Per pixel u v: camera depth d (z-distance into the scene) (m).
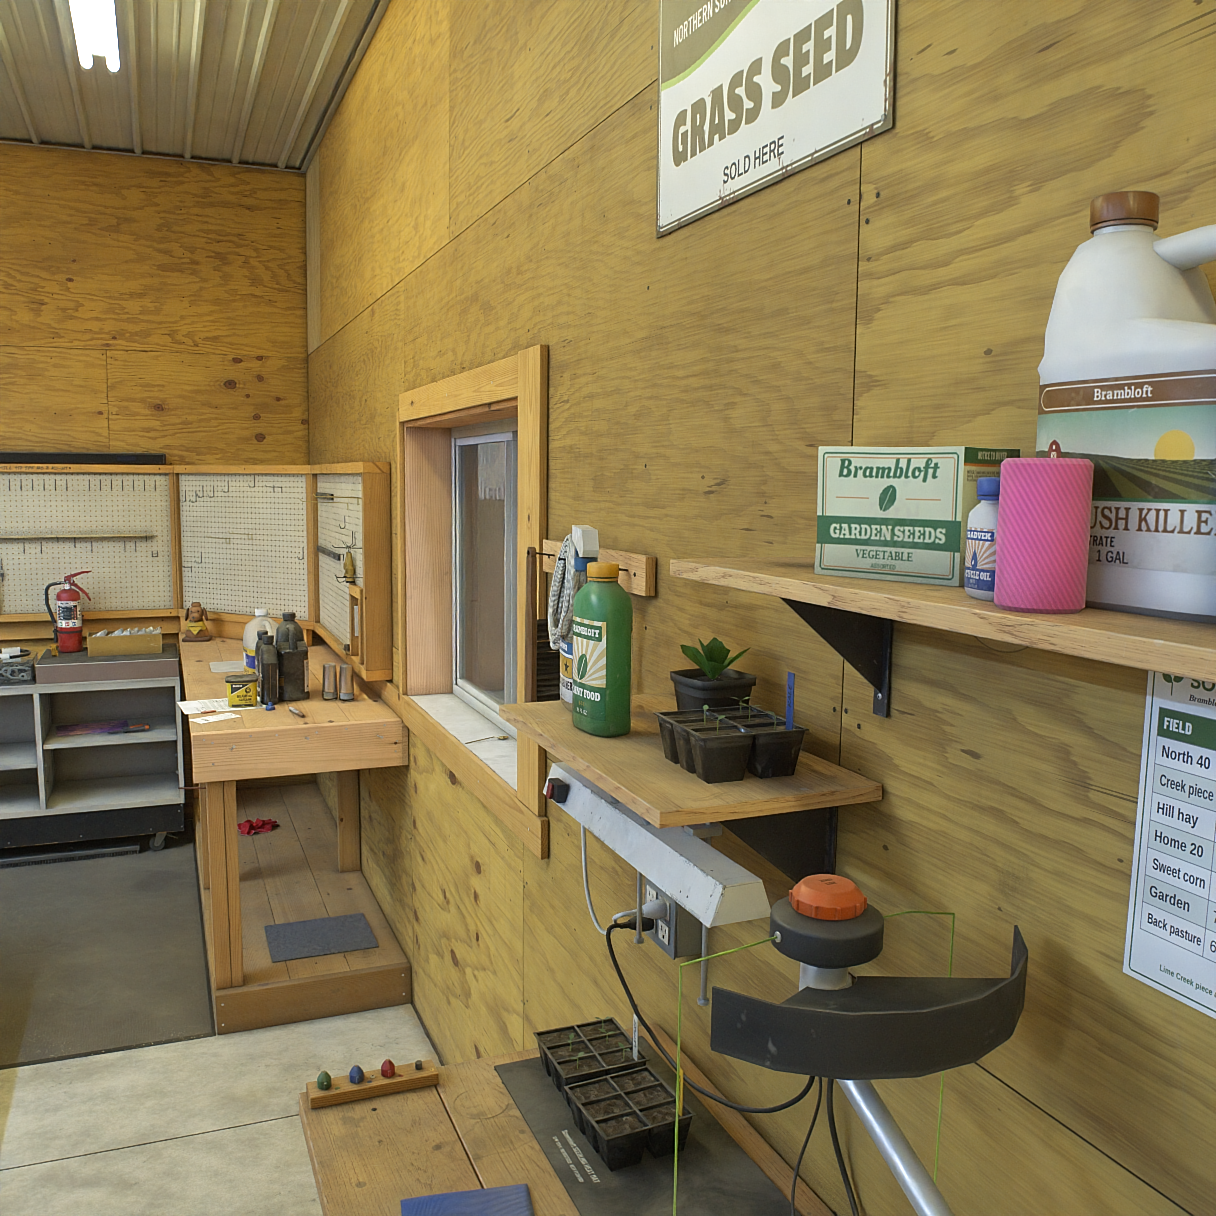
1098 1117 0.932
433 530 3.512
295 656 3.797
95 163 5.093
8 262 4.999
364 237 4.004
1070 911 0.958
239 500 5.151
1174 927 0.851
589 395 1.981
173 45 3.869
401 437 3.450
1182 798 0.841
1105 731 0.916
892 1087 1.208
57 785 5.220
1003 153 0.998
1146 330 0.706
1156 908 0.867
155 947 4.055
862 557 0.973
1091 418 0.748
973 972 1.079
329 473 4.461
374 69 3.746
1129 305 0.726
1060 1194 0.975
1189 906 0.838
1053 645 0.678
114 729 5.130
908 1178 0.865
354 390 4.305
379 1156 1.420
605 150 1.871
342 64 4.062
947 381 1.085
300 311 5.550
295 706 3.726
